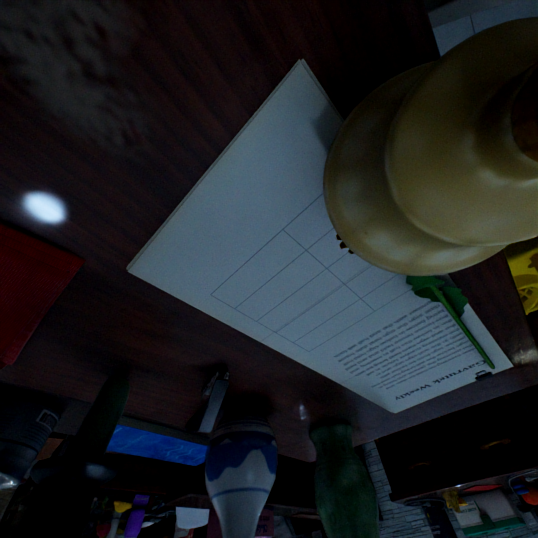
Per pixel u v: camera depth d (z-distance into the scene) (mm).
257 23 106
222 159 136
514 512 1158
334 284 200
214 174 141
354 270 193
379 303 219
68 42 105
